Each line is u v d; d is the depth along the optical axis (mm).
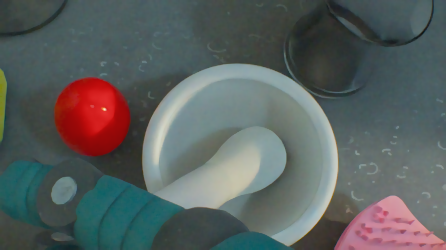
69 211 85
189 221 74
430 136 309
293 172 270
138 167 285
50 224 85
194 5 315
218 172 230
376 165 300
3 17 292
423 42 326
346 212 291
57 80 294
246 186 242
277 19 318
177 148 266
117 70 299
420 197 298
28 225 270
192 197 212
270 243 69
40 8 296
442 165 305
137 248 76
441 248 252
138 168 285
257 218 264
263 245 68
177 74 302
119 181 86
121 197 82
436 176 302
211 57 307
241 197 277
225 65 252
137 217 79
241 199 276
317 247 284
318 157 252
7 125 283
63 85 293
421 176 301
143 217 78
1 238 266
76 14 306
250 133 256
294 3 323
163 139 248
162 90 298
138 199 81
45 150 282
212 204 221
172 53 305
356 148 301
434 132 310
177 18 312
